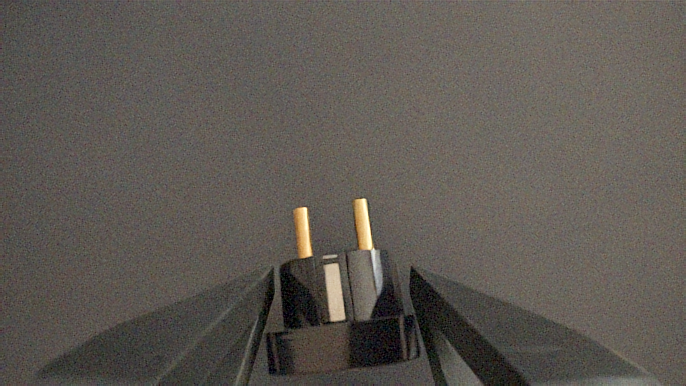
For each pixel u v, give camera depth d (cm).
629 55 16.2
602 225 15.5
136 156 17.6
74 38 18.7
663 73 16.0
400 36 17.2
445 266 15.8
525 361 7.6
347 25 17.5
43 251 17.4
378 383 15.4
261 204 16.8
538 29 16.7
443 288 11.7
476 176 16.1
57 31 18.8
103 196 17.5
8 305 17.3
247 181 17.0
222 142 17.3
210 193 17.1
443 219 16.0
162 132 17.6
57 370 7.2
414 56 17.0
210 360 9.2
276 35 17.8
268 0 18.0
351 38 17.4
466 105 16.6
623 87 16.1
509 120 16.3
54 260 17.3
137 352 7.9
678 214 15.3
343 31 17.5
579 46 16.4
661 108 15.8
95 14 18.7
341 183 16.6
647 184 15.5
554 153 16.0
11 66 18.8
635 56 16.2
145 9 18.5
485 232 15.8
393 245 16.1
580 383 6.9
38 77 18.6
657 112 15.8
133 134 17.8
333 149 16.8
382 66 17.1
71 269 17.2
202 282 16.6
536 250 15.6
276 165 17.0
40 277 17.3
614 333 14.9
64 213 17.6
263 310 13.3
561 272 15.4
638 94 16.0
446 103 16.6
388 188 16.4
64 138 18.0
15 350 17.0
